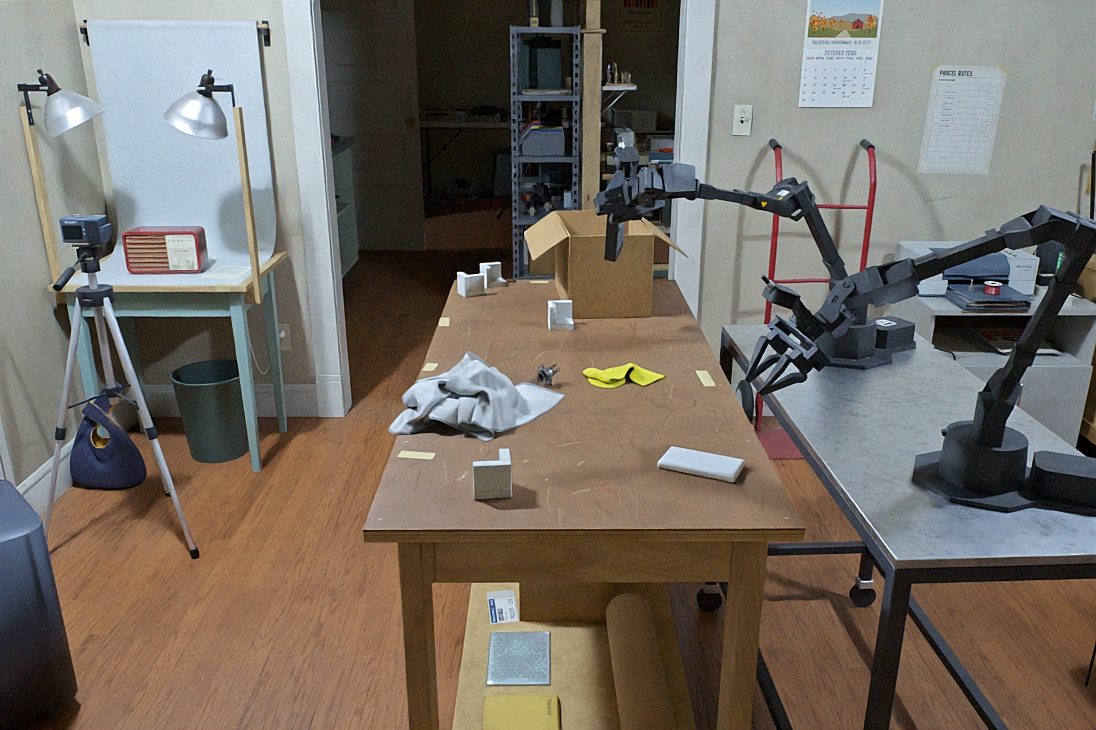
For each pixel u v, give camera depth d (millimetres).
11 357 2983
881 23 3432
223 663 2395
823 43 3449
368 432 3779
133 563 2844
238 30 3365
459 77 9261
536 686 1953
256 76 3421
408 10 6297
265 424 3852
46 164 3194
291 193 3622
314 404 3912
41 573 2067
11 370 2983
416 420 1661
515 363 2007
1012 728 2181
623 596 2086
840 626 2554
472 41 9146
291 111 3515
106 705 2245
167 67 3406
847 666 2393
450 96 9323
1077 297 3425
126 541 2966
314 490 3300
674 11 9072
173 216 3594
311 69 3446
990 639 2501
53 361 3238
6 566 2007
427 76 9254
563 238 2246
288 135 3546
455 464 1537
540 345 2123
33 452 3111
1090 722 2201
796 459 3553
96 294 2681
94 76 3463
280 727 2176
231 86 3008
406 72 6436
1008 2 3412
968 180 3635
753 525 1350
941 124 3558
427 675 1474
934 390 1922
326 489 3308
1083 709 2243
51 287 3146
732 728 1517
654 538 1346
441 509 1392
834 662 2407
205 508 3173
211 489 3304
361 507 3183
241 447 3546
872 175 3434
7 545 1998
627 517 1371
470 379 1697
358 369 4483
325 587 2725
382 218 6800
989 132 3570
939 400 1869
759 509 1395
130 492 3281
